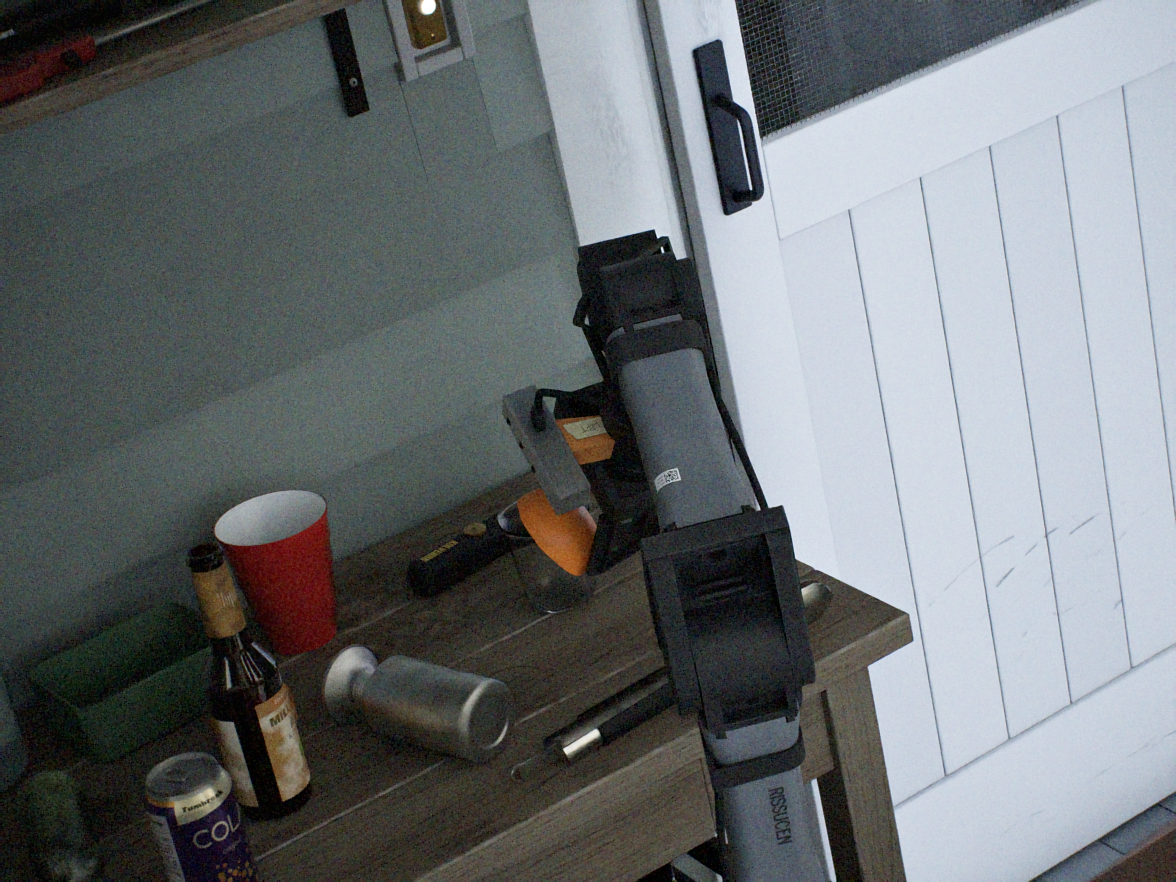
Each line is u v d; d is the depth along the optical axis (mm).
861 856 2436
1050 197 3003
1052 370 3072
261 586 2440
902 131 2855
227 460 2556
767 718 1766
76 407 2456
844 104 2819
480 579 2545
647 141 2716
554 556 2041
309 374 2585
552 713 2314
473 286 2651
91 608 2520
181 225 2468
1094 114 3008
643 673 2344
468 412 2685
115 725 2359
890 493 2984
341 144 2538
